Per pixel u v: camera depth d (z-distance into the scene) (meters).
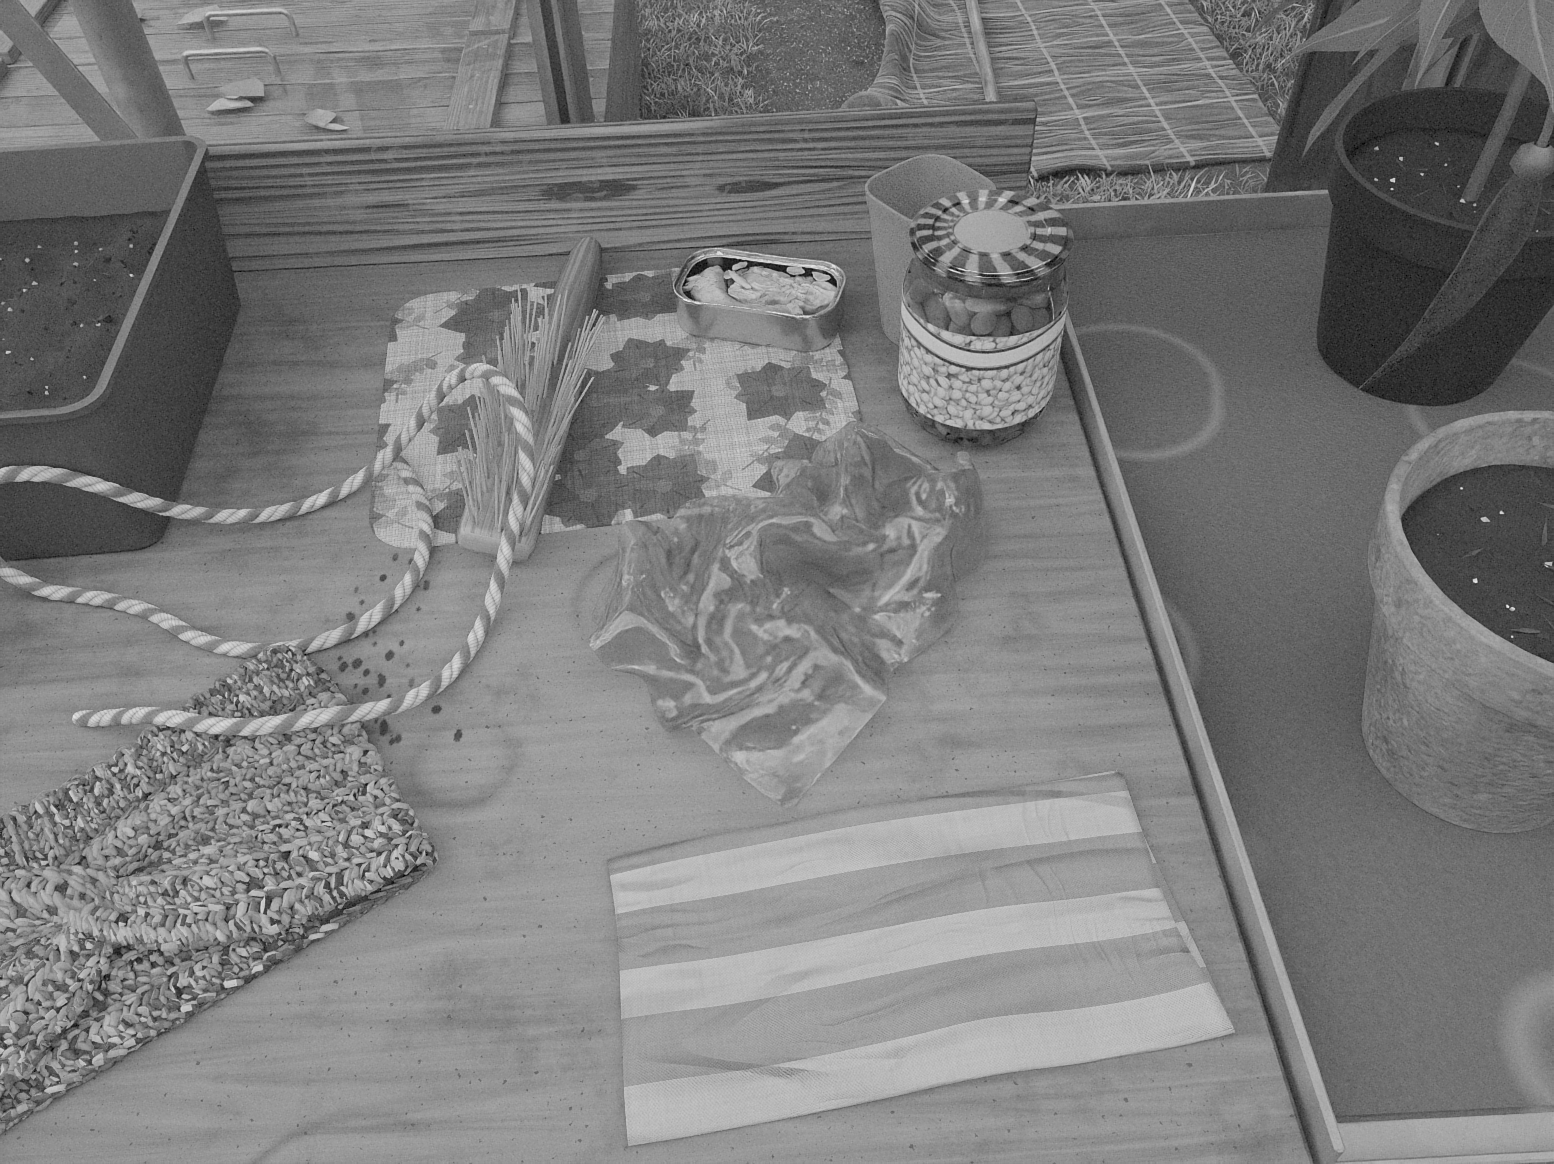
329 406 0.775
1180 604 0.665
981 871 0.549
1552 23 0.270
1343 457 0.735
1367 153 0.741
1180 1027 0.500
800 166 0.833
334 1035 0.513
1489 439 0.551
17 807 0.582
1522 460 0.558
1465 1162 0.475
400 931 0.542
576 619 0.655
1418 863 0.562
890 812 0.568
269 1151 0.484
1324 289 0.774
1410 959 0.533
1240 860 0.539
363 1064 0.504
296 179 0.824
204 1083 0.502
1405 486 0.532
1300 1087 0.489
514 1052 0.506
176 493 0.717
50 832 0.557
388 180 0.827
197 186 0.761
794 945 0.529
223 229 0.848
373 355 0.807
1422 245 0.674
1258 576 0.676
